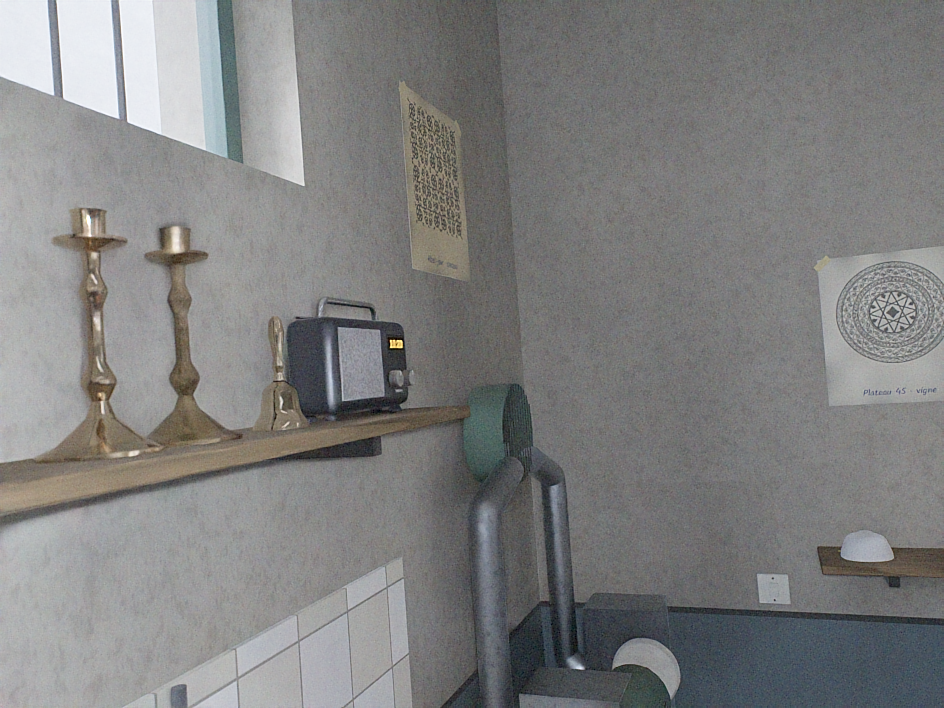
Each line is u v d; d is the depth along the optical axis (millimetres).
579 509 2410
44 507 840
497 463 1871
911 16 2086
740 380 2240
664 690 1941
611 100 2371
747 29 2232
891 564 1936
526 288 2469
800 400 2183
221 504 1101
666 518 2315
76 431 751
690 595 2291
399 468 1620
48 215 873
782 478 2200
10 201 831
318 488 1333
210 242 1122
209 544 1073
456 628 1831
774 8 2206
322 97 1445
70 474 611
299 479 1283
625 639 2254
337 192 1469
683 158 2295
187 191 1086
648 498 2334
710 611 2271
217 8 1377
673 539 2308
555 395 2436
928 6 2072
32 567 822
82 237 746
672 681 2119
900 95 2095
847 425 2141
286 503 1244
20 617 806
